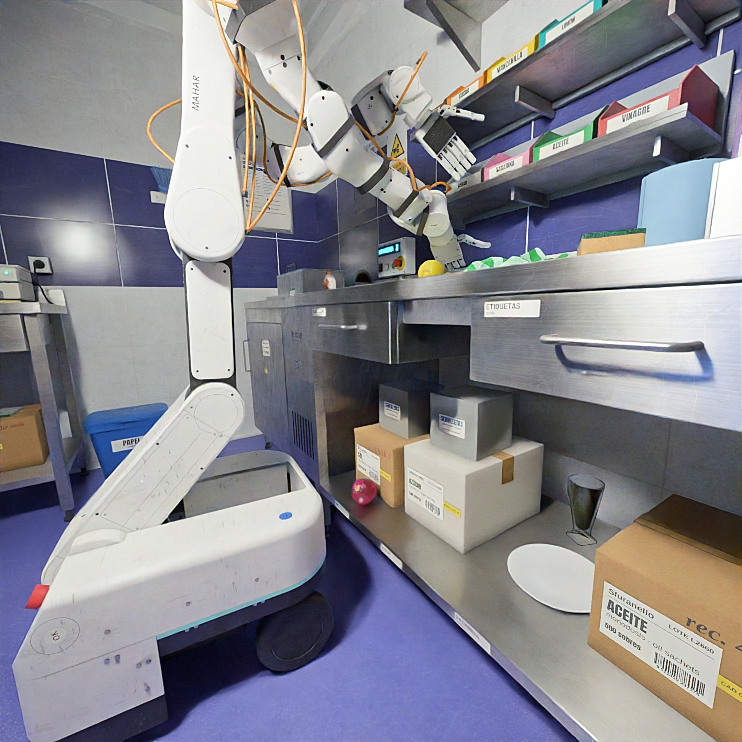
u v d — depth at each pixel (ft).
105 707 2.135
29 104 5.532
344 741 2.307
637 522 2.267
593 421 3.620
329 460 4.631
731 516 2.307
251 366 6.943
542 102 3.451
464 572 2.770
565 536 3.169
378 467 3.818
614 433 3.468
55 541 4.442
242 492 3.514
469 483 2.878
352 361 4.620
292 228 7.988
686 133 2.433
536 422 4.158
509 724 2.377
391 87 2.854
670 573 1.836
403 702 2.526
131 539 2.447
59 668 2.002
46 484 5.967
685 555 1.963
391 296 2.442
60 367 5.852
